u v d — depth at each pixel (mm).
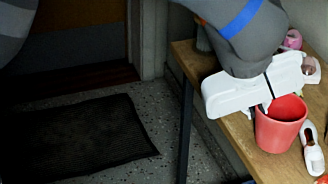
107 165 2125
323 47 1373
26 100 2343
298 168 1096
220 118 1178
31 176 2041
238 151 1132
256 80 988
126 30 2499
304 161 1112
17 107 2310
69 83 2447
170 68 2498
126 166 2149
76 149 2171
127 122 2315
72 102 2375
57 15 2309
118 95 2429
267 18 786
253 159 1098
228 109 1027
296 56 987
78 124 2273
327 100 1265
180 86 2415
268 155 1111
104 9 2388
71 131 2239
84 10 2349
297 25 1457
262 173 1073
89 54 2511
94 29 2433
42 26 2314
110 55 2566
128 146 2219
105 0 2360
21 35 606
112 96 2419
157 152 2203
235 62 899
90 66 2552
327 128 1194
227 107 1022
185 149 1575
